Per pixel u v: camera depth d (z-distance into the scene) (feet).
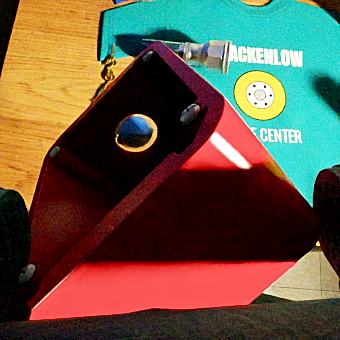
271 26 2.059
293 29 2.075
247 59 1.974
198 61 1.777
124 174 0.666
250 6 2.075
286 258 0.346
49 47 1.836
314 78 2.000
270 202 0.313
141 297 0.319
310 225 0.343
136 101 0.626
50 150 0.630
